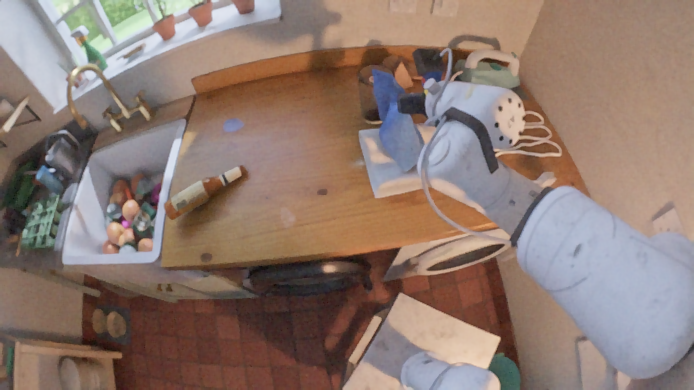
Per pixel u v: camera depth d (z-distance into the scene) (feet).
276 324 4.085
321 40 2.358
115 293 3.985
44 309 2.116
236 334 3.943
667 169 0.994
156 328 3.788
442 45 2.562
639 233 0.326
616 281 0.307
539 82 2.482
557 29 1.863
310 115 2.289
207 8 1.853
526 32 2.316
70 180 1.985
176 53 1.993
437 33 2.410
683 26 0.497
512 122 0.834
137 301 3.991
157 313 3.941
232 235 1.758
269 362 3.756
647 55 0.915
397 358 1.865
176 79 2.277
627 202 1.494
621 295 0.286
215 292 3.482
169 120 2.349
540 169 2.074
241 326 4.021
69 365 1.983
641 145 1.247
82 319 3.117
